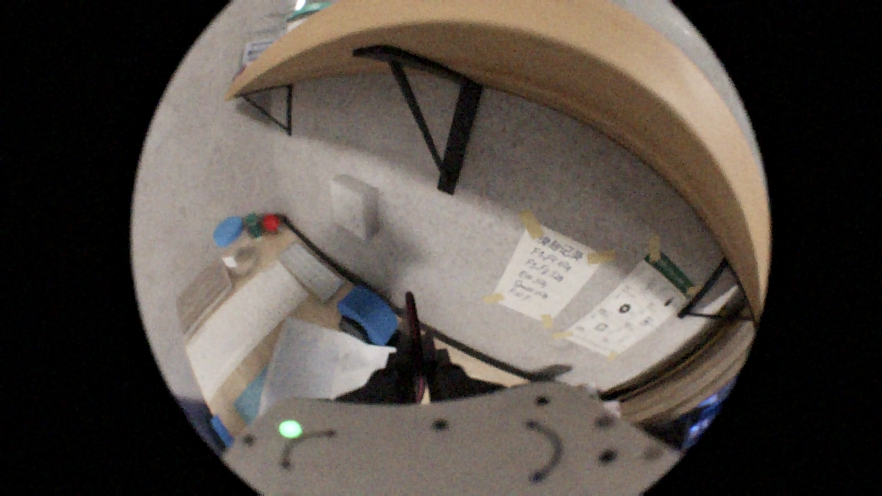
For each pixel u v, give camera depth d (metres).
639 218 0.147
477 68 0.079
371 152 0.258
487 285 0.288
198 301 0.186
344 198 0.283
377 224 0.324
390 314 0.295
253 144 0.331
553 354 0.308
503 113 0.167
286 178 0.428
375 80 0.196
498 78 0.092
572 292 0.229
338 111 0.244
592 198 0.167
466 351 0.428
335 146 0.283
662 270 0.150
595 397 0.214
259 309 0.285
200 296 0.199
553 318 0.265
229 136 0.240
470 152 0.202
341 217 0.313
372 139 0.246
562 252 0.210
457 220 0.254
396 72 0.078
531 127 0.162
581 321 0.243
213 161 0.220
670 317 0.159
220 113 0.175
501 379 0.328
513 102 0.157
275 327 0.277
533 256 0.231
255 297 0.299
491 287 0.287
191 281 0.191
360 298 0.282
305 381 0.227
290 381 0.212
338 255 0.466
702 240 0.100
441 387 0.062
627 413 0.220
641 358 0.216
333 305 0.369
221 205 0.294
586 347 0.264
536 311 0.272
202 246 0.246
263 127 0.336
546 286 0.243
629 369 0.242
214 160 0.223
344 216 0.307
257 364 0.199
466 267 0.288
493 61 0.057
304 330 0.302
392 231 0.320
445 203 0.249
